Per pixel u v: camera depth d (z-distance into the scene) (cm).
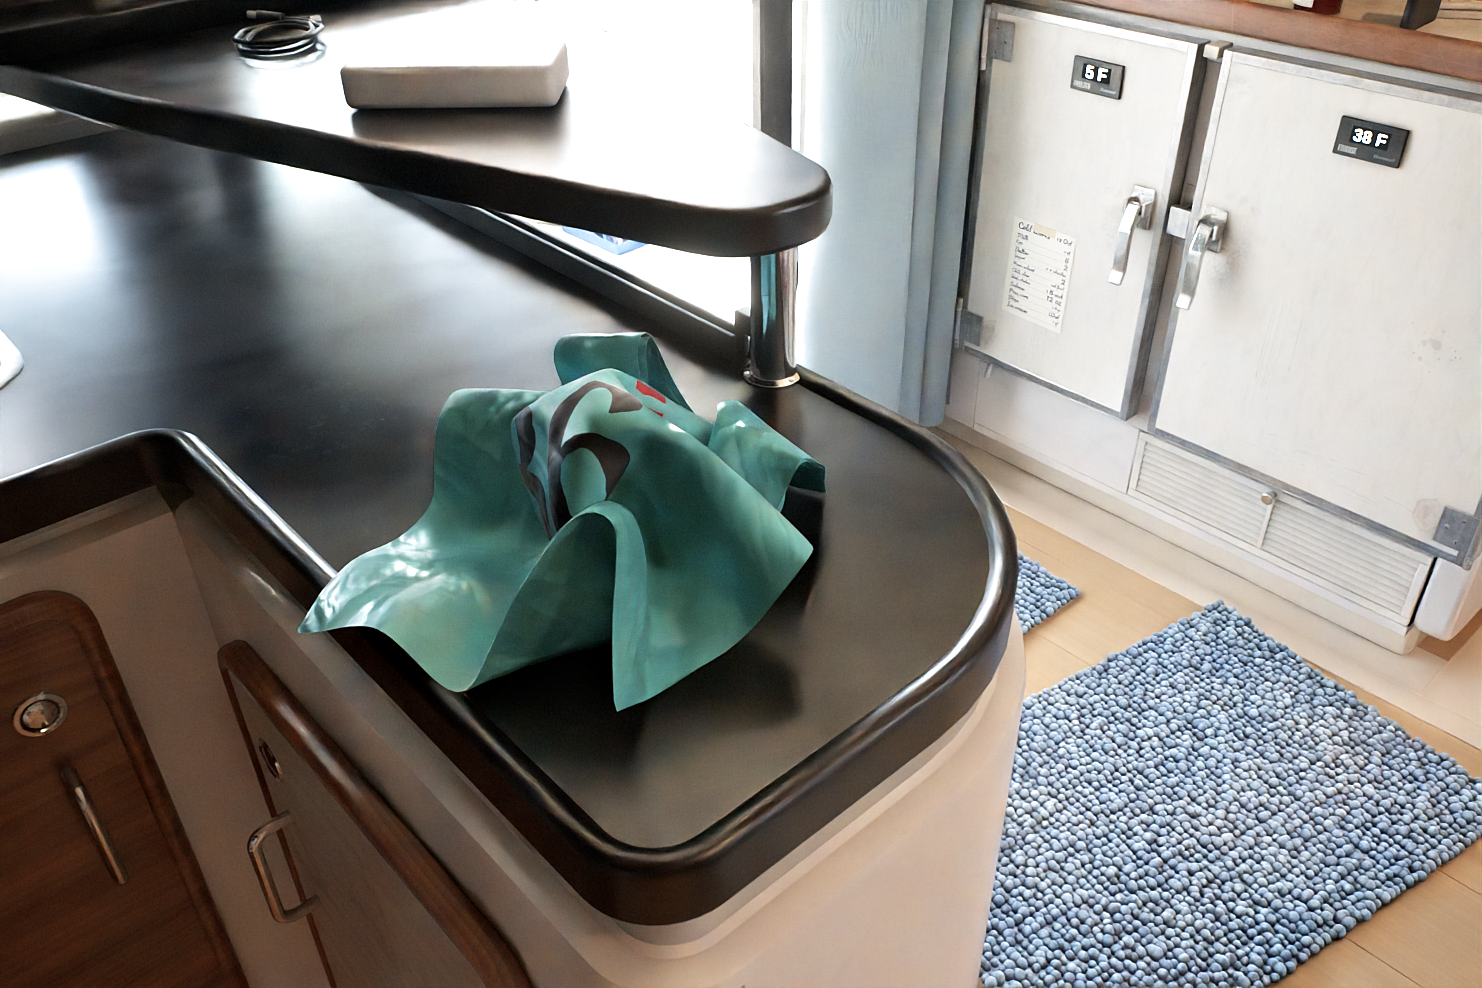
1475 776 174.7
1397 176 157.7
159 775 90.5
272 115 81.8
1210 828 165.3
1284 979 148.5
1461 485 167.4
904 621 64.1
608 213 70.1
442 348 90.3
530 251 103.2
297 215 112.4
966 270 218.8
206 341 91.7
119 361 89.3
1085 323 203.9
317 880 89.9
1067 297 204.6
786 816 53.9
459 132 78.3
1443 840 163.3
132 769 88.9
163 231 109.7
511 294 97.8
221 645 90.5
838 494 73.9
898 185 198.3
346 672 70.0
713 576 62.3
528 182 72.0
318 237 108.0
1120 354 201.1
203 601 88.9
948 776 62.9
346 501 74.0
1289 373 179.9
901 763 59.6
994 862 74.6
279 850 104.0
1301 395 179.9
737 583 61.5
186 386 86.1
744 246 67.8
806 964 58.5
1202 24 171.8
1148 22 179.1
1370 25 155.8
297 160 80.8
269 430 81.0
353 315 95.0
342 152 78.3
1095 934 152.5
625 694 56.2
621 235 70.6
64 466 77.0
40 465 76.8
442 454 70.4
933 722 60.1
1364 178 160.9
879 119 192.0
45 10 105.6
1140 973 147.5
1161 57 175.4
